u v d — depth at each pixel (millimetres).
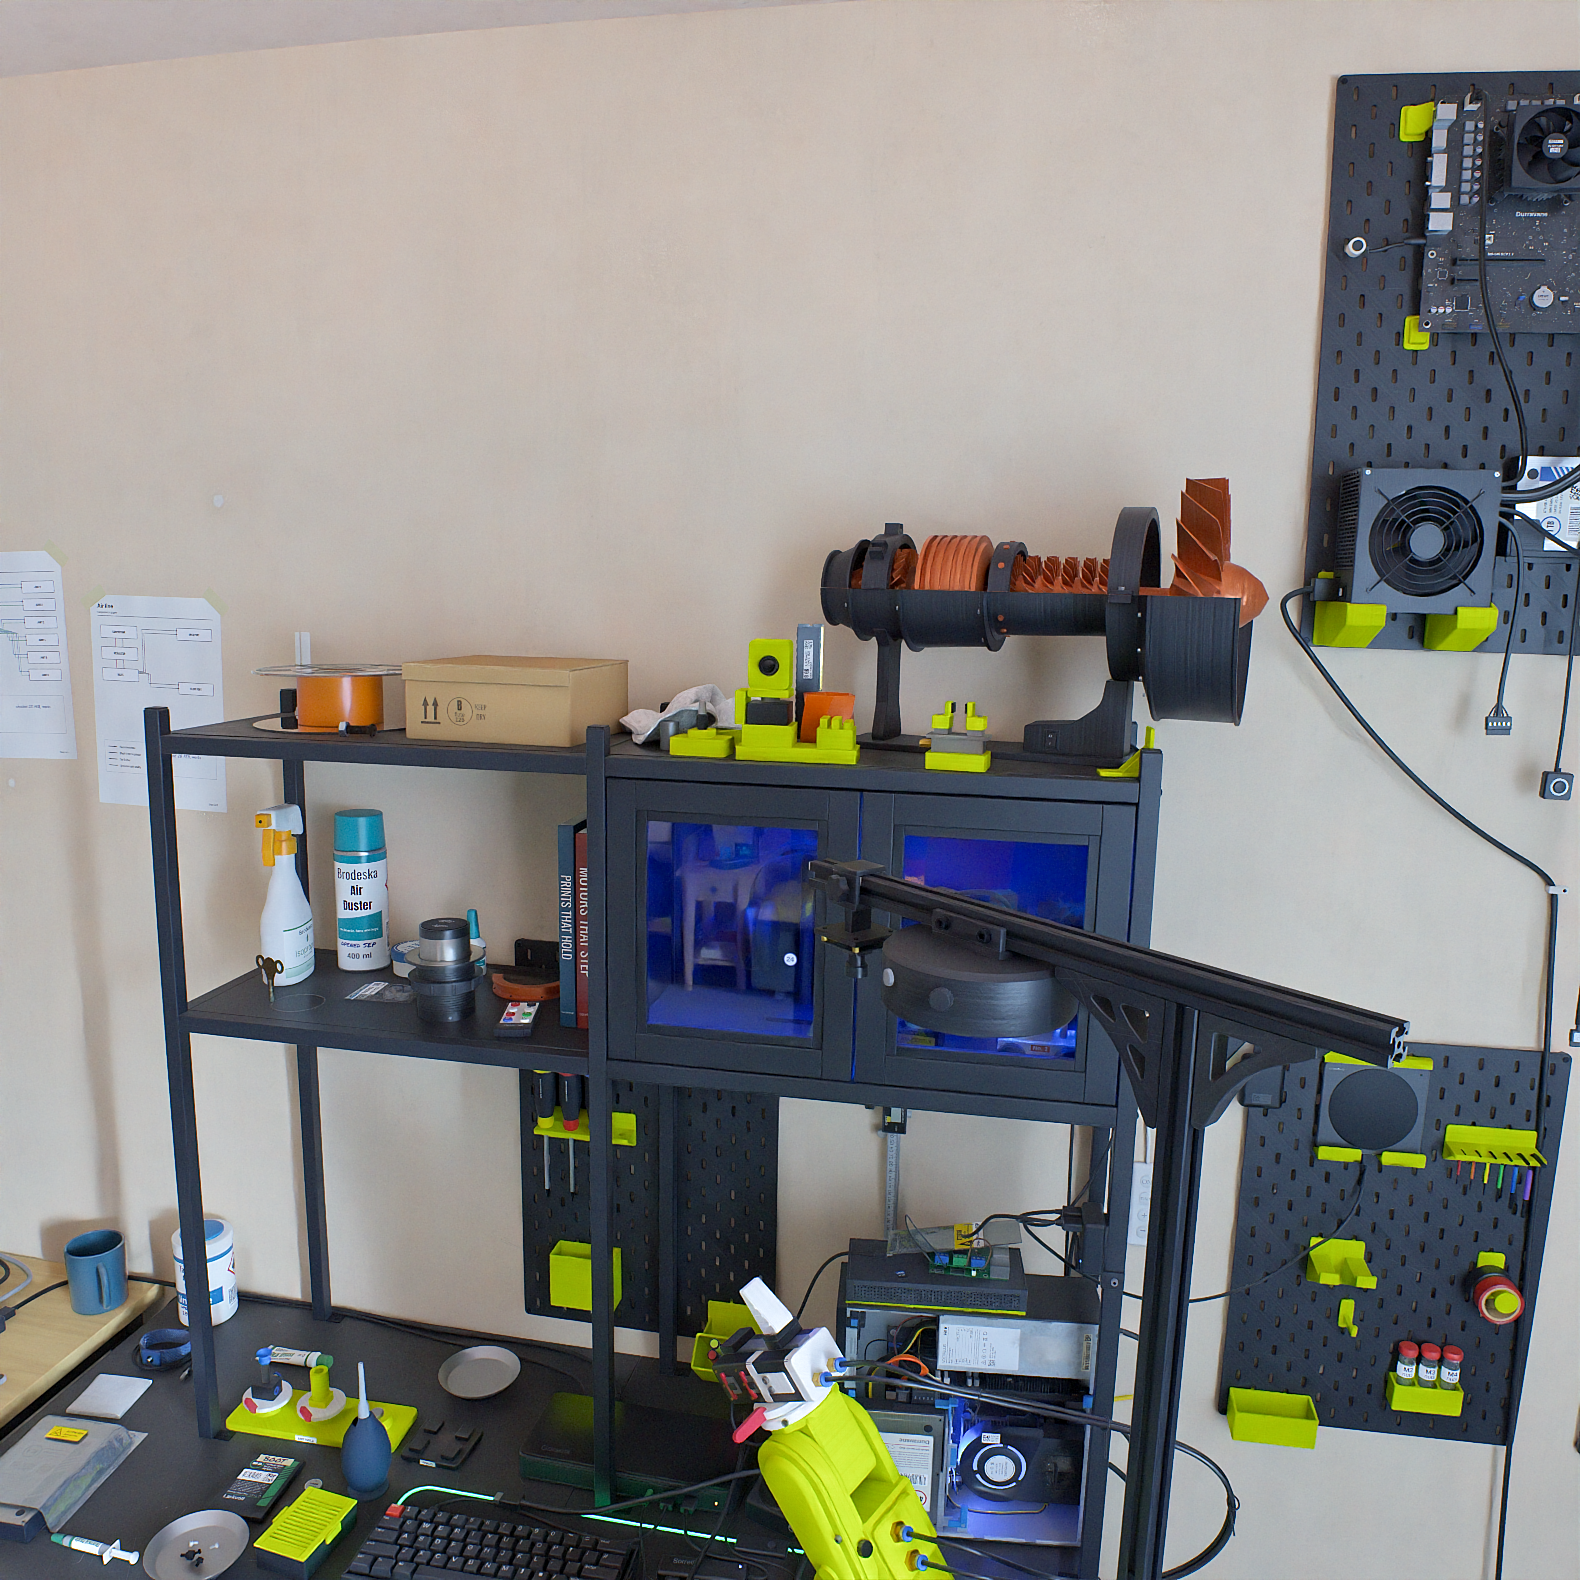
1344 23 1273
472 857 1612
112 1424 1450
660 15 1406
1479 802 1365
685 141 1423
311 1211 1699
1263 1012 627
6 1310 1684
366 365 1539
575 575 1528
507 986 1470
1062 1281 1363
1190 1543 1566
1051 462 1399
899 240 1394
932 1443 1330
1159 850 1442
